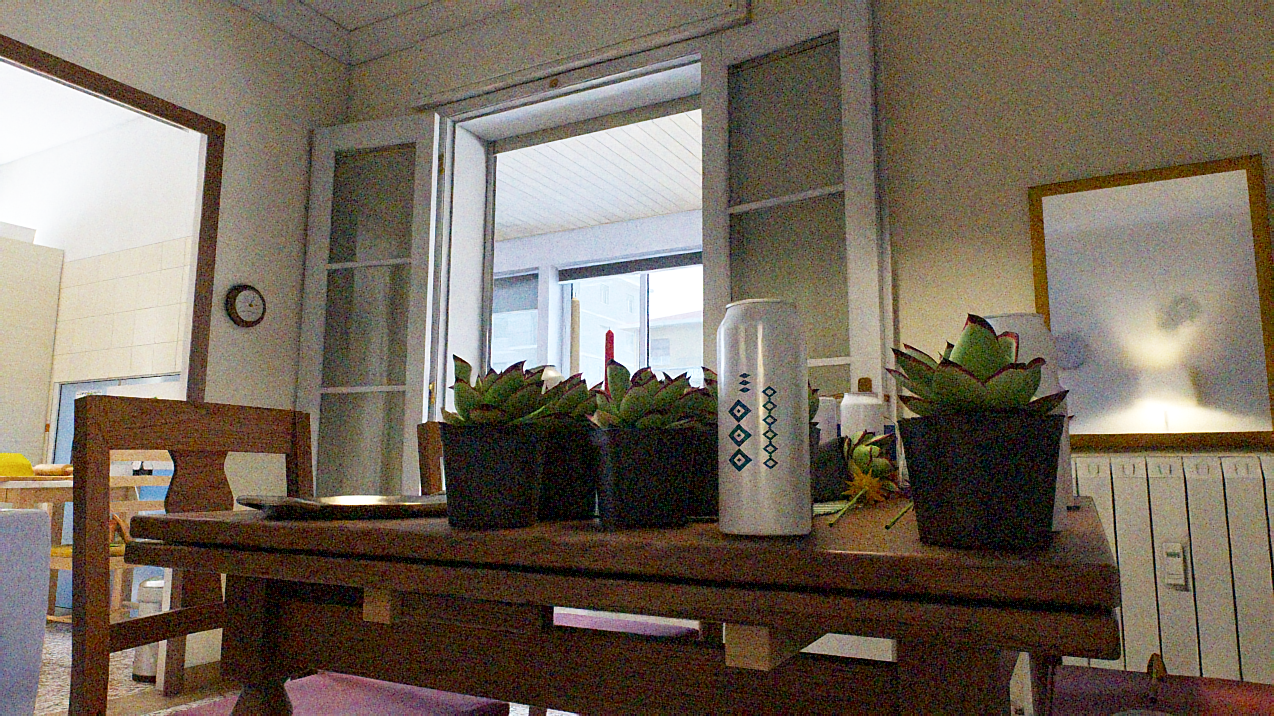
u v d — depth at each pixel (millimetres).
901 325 2516
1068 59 2383
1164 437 2133
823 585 510
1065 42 2393
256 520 779
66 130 4870
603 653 673
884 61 2645
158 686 3009
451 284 3477
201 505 1335
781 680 602
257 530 761
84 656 1106
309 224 3575
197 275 3123
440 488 1805
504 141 3726
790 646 578
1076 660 2105
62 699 2870
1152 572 2051
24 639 1551
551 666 695
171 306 4309
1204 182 2165
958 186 2487
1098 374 2227
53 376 4778
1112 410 2201
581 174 5015
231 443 1403
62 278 4864
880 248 2446
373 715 1176
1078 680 1379
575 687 682
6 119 4717
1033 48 2433
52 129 4856
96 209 4790
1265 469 1980
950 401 544
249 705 847
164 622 1230
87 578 1127
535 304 6368
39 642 1646
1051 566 452
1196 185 2172
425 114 3482
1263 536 1954
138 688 3021
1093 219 2279
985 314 2406
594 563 588
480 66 3401
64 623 4270
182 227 4360
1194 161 2202
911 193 2552
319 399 3454
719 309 2721
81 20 2815
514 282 6482
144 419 1263
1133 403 2180
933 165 2530
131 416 1242
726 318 605
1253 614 1945
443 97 3491
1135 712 928
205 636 3073
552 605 597
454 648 746
